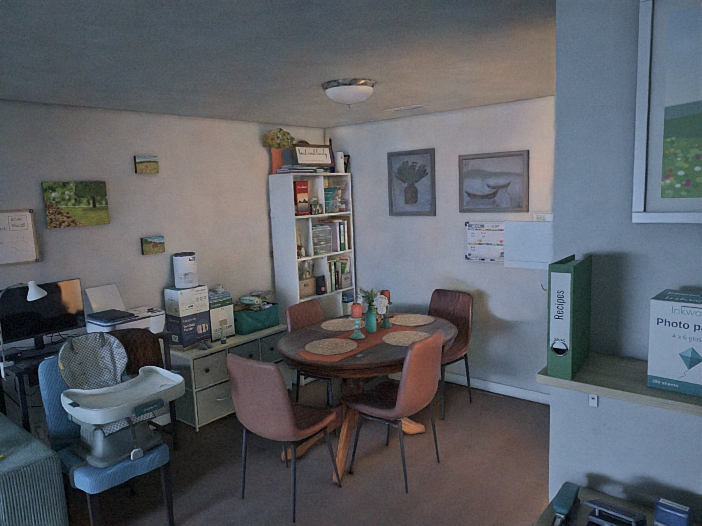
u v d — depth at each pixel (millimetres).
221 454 3639
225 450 3693
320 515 2911
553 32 2229
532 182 4074
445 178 4554
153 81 2855
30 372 2944
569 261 1141
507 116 4129
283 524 2845
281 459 3537
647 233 1102
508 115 4123
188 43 2169
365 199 5149
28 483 2420
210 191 4353
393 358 3202
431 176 4613
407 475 3278
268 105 3805
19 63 2370
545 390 4235
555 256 1231
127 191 3807
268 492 3155
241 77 2847
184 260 3983
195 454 3654
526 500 2969
